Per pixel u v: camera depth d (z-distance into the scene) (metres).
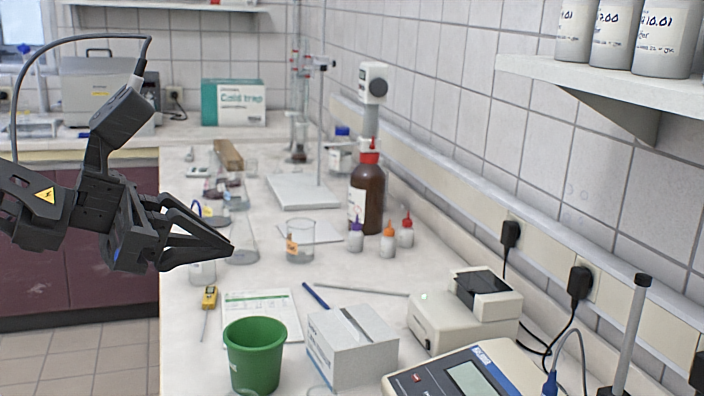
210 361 1.028
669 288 0.883
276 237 1.563
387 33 1.948
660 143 0.893
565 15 0.785
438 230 1.615
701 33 0.713
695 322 0.797
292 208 1.758
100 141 0.471
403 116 1.856
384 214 1.768
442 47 1.571
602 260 0.970
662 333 0.850
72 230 2.538
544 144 1.168
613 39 0.712
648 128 0.888
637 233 0.947
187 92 3.095
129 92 0.464
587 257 0.998
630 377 0.956
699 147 0.828
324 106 2.762
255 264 1.402
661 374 0.916
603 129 1.008
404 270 1.410
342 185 2.019
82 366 2.444
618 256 0.990
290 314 1.180
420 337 1.096
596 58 0.734
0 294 2.534
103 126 0.459
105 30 2.886
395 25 1.878
